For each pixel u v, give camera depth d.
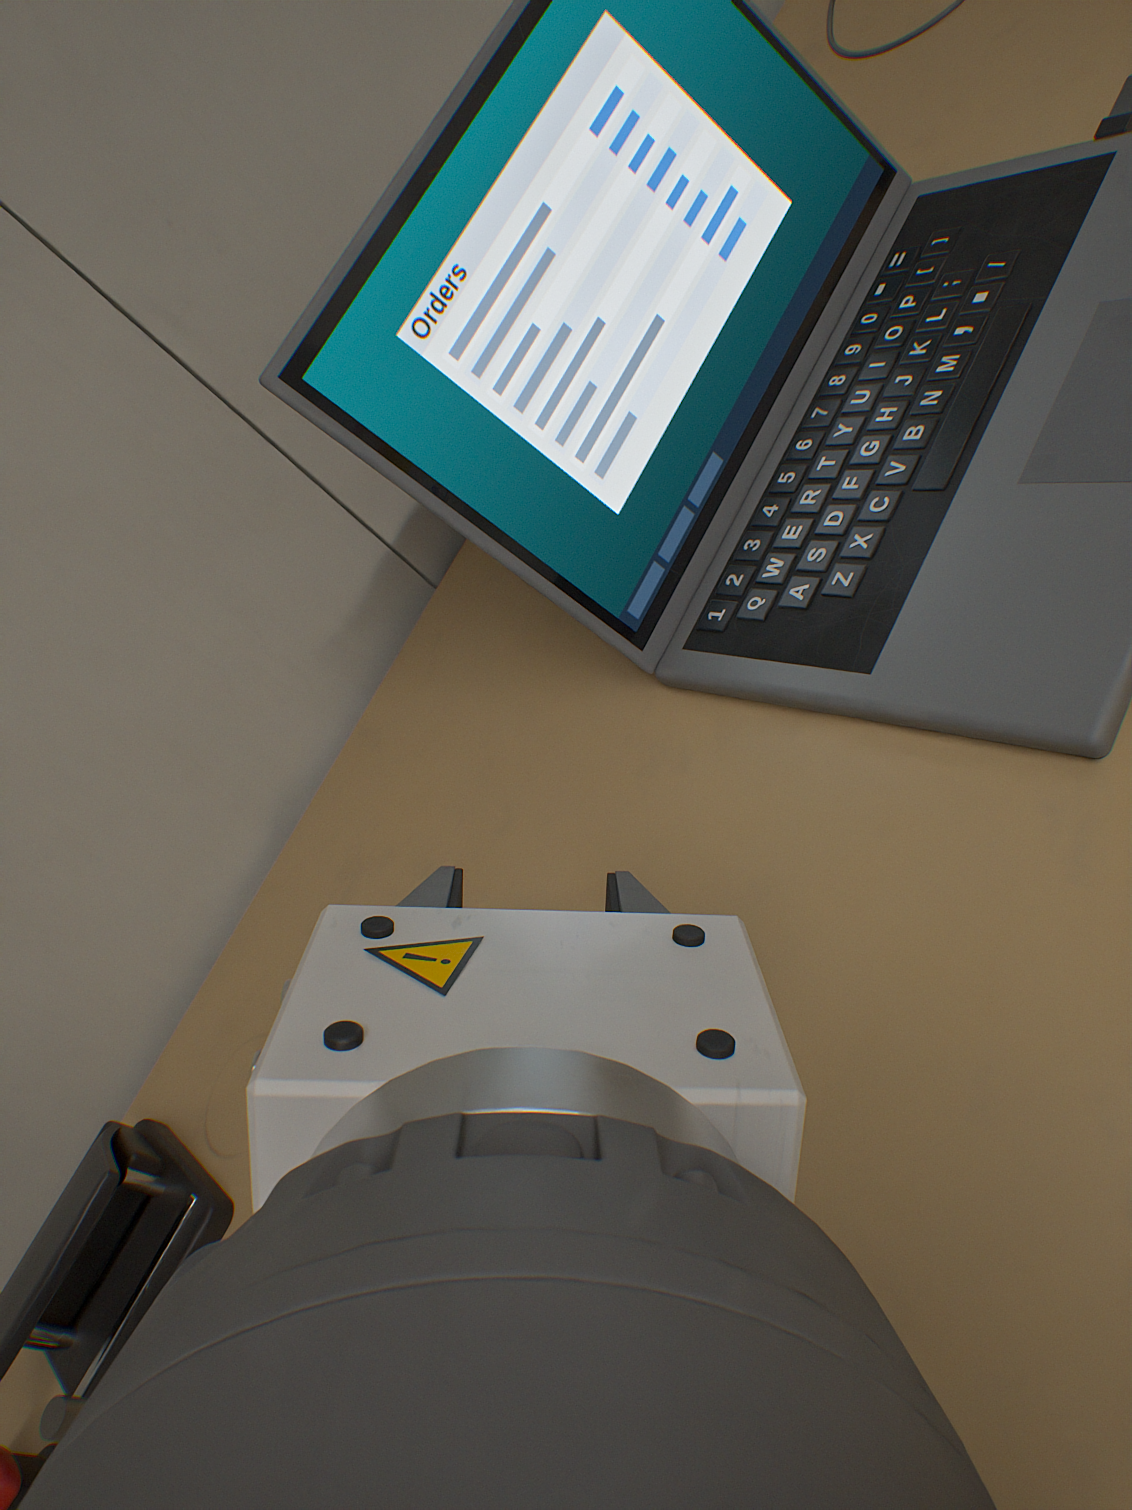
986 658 0.440
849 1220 0.377
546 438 0.527
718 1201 0.114
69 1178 0.661
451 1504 0.074
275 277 0.661
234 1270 0.107
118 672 0.635
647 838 0.522
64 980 0.641
